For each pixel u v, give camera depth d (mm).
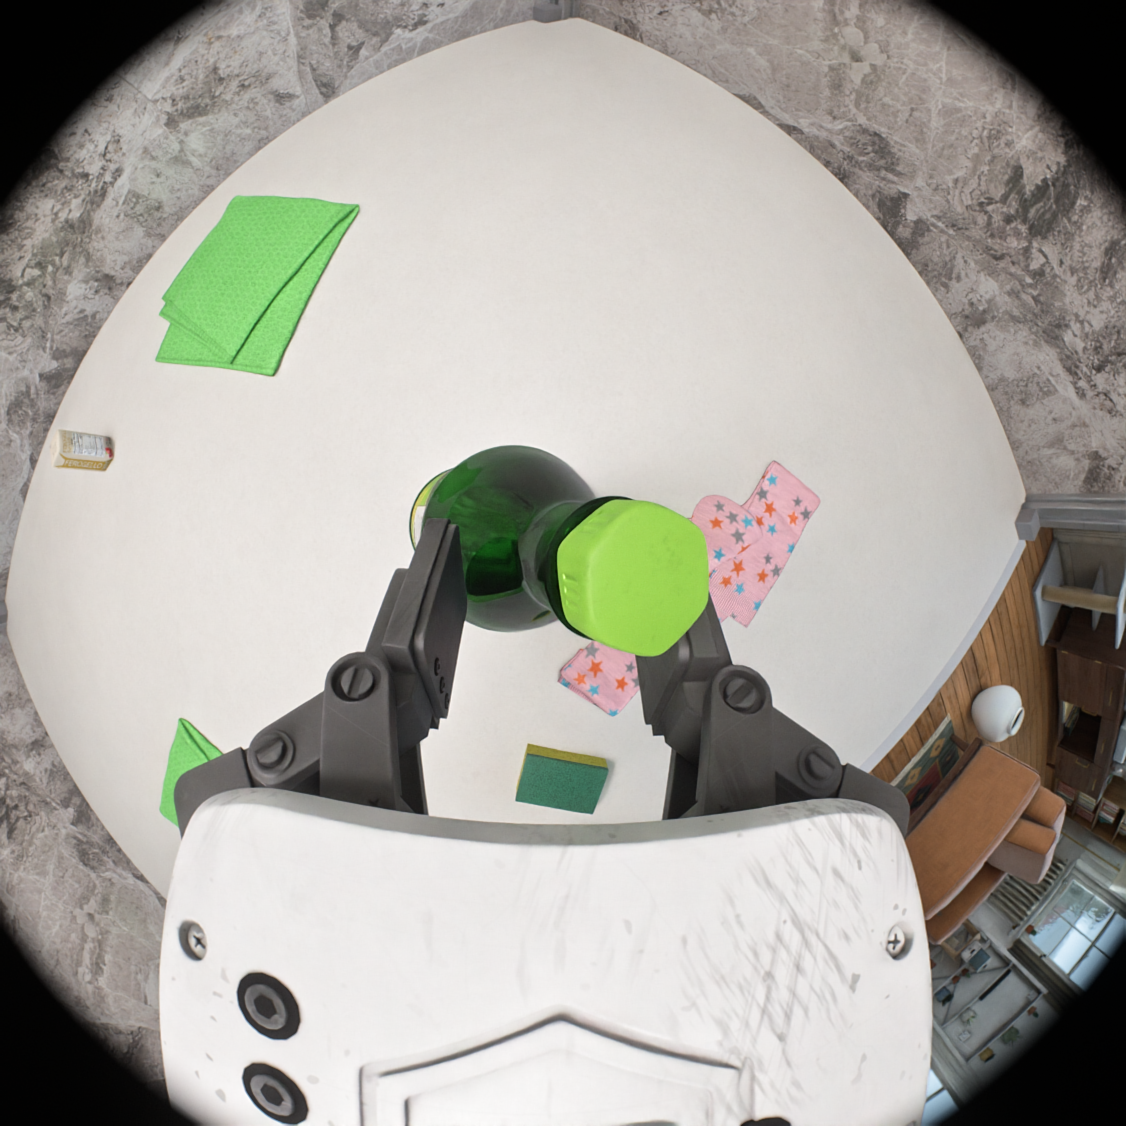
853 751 405
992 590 400
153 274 295
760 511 365
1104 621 935
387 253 327
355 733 57
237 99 167
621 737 384
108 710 354
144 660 352
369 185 313
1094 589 962
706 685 76
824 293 351
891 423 369
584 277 341
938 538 385
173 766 353
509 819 389
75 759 356
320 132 291
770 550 369
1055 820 583
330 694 61
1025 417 324
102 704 352
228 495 343
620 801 392
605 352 350
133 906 303
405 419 347
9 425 196
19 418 213
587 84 305
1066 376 215
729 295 348
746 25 168
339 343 335
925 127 150
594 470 360
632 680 372
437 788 382
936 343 362
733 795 54
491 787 384
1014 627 1332
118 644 347
